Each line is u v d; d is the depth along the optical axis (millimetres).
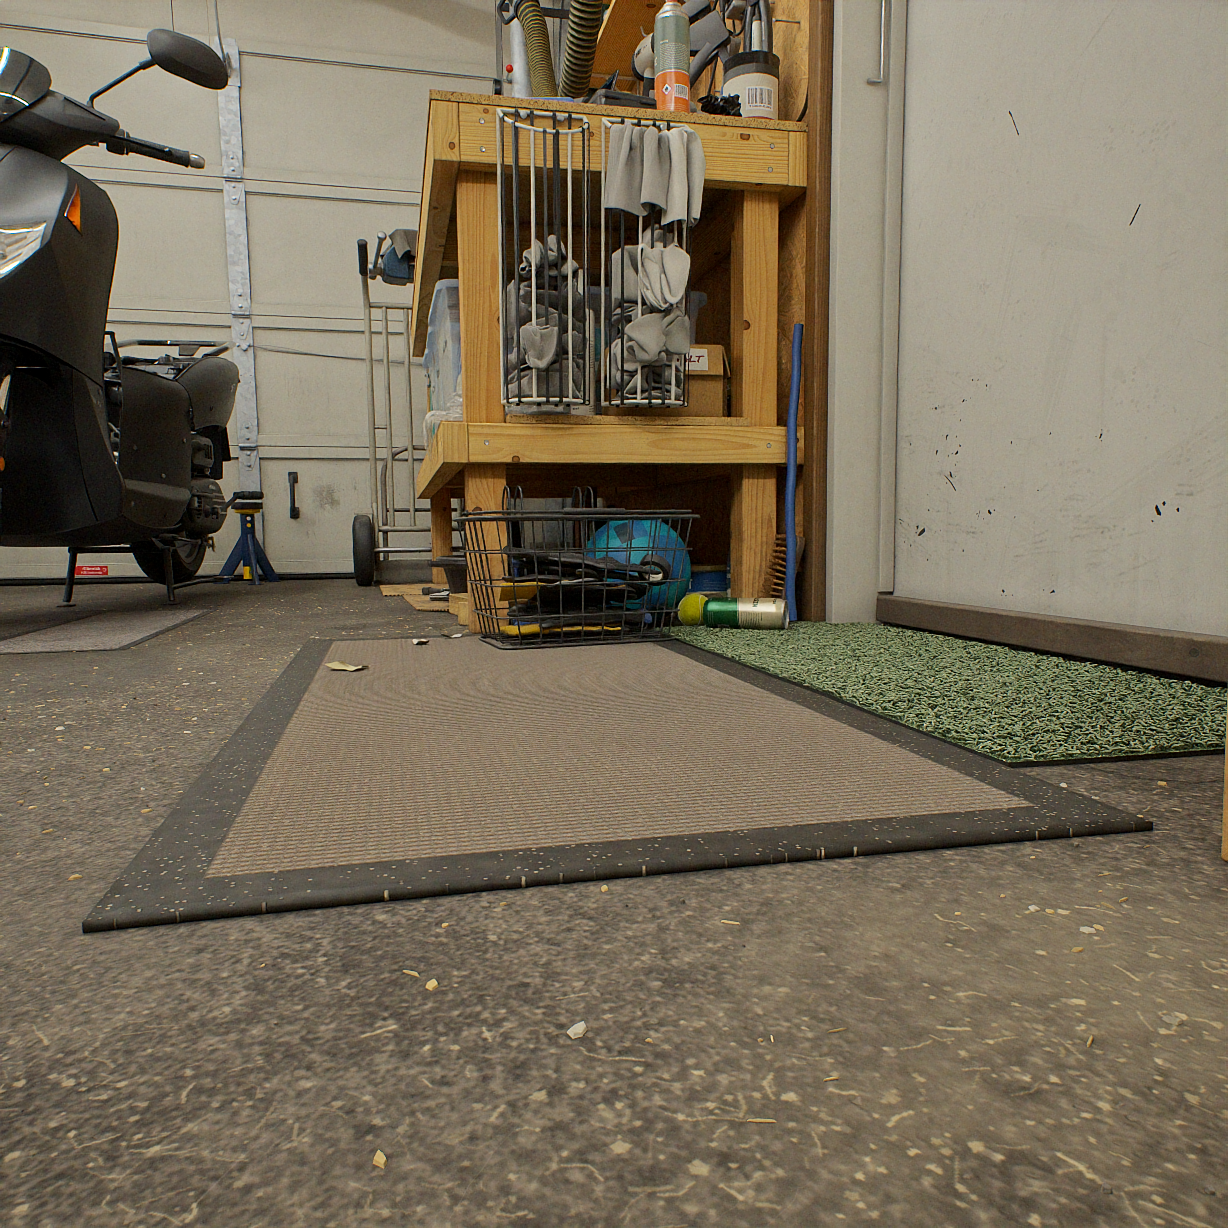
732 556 1879
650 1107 306
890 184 1689
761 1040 343
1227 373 1060
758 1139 290
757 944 423
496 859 519
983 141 1469
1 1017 372
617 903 471
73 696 1104
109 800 669
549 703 986
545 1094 313
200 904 464
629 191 1578
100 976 403
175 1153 288
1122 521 1212
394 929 444
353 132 3715
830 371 1729
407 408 3451
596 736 825
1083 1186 270
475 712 942
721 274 2237
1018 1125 296
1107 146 1224
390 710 959
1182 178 1113
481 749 781
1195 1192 268
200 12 3596
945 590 1598
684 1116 301
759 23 1818
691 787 659
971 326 1508
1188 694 993
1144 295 1169
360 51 3728
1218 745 768
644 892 484
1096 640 1207
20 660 1432
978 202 1484
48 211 1802
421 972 400
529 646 1441
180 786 702
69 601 2507
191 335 3646
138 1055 342
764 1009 366
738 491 1835
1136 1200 265
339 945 428
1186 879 498
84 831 600
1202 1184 271
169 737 873
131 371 2343
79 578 3629
